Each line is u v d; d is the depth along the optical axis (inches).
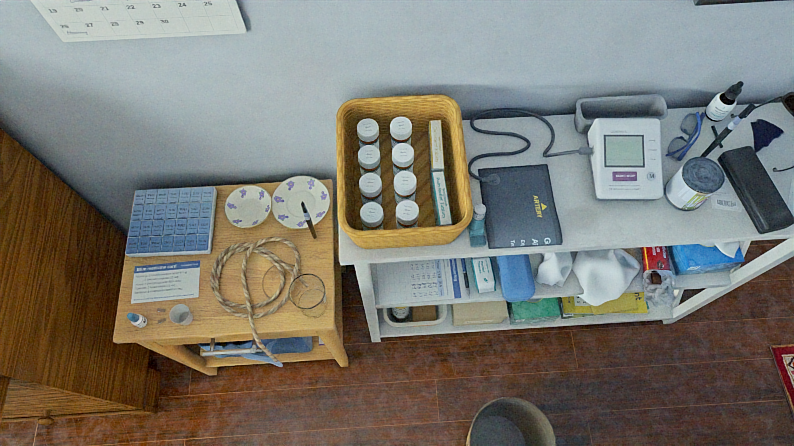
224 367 70.43
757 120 46.20
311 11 35.95
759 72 44.72
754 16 38.92
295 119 46.57
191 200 52.42
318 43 38.62
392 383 69.56
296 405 68.56
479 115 46.60
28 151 48.45
